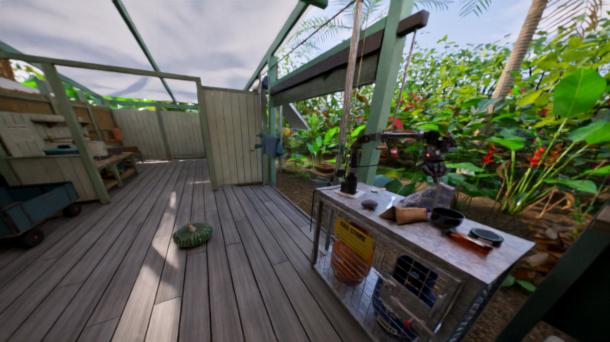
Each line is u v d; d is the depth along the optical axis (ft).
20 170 6.355
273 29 7.034
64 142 7.935
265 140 7.775
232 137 9.121
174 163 16.152
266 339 2.970
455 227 2.229
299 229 6.254
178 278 4.103
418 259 1.941
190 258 4.725
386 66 3.393
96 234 5.637
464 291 1.675
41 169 6.573
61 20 6.059
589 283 1.707
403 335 2.643
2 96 6.452
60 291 3.716
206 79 11.368
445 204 2.535
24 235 4.802
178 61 9.105
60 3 5.418
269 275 4.250
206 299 3.626
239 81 12.106
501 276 2.254
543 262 4.323
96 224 6.188
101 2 5.512
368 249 2.600
